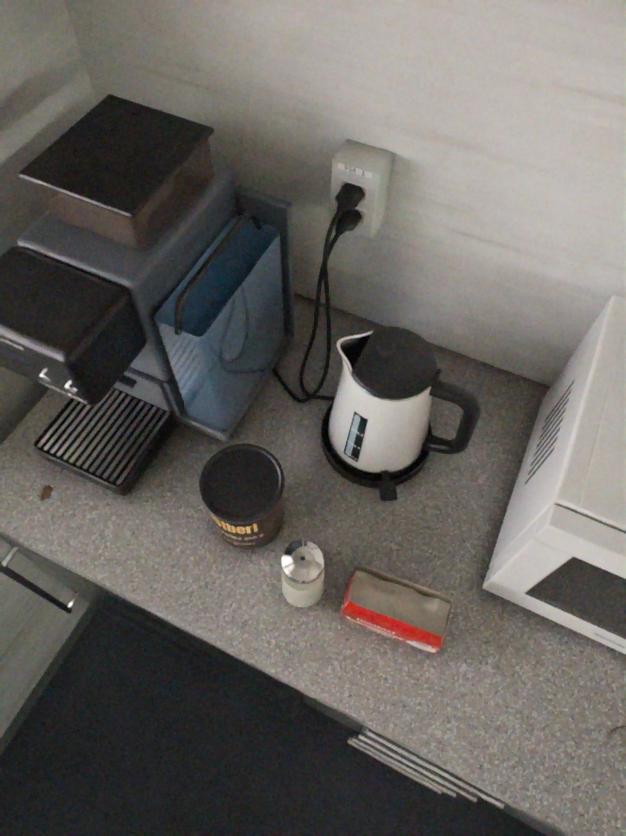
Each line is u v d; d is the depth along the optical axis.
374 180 0.771
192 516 0.879
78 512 0.880
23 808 1.447
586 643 0.795
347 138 0.802
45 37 0.826
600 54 0.600
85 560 0.843
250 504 0.753
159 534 0.864
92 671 1.604
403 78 0.704
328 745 1.521
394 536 0.868
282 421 0.967
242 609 0.810
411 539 0.866
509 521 0.813
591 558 0.611
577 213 0.743
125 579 0.830
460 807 1.458
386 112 0.747
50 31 0.830
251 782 1.477
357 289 1.033
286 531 0.869
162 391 0.868
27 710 1.537
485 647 0.790
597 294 0.824
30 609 1.364
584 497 0.613
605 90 0.623
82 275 0.684
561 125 0.668
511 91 0.663
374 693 0.759
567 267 0.811
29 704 1.534
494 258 0.852
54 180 0.665
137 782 1.475
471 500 0.899
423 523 0.879
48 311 0.654
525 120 0.681
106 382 0.702
